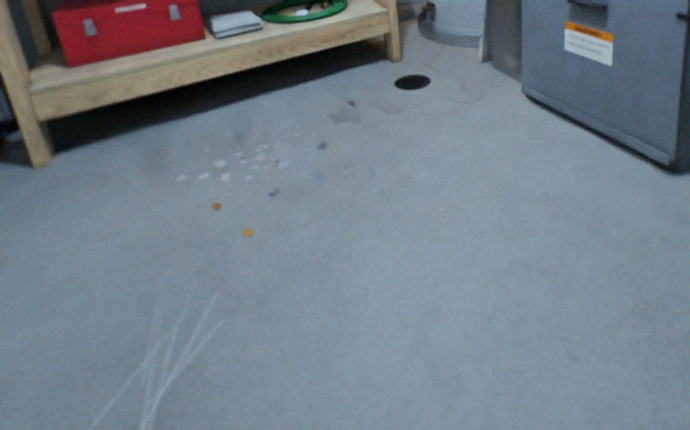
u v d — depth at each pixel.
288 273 0.899
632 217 0.983
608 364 0.694
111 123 1.559
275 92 1.714
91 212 1.116
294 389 0.689
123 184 1.218
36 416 0.677
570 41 1.300
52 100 1.312
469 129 1.372
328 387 0.689
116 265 0.948
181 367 0.733
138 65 1.414
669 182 1.084
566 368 0.692
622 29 1.141
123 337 0.790
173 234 1.024
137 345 0.774
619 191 1.065
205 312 0.827
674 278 0.831
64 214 1.115
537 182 1.115
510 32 1.664
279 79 1.830
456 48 2.038
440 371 0.700
